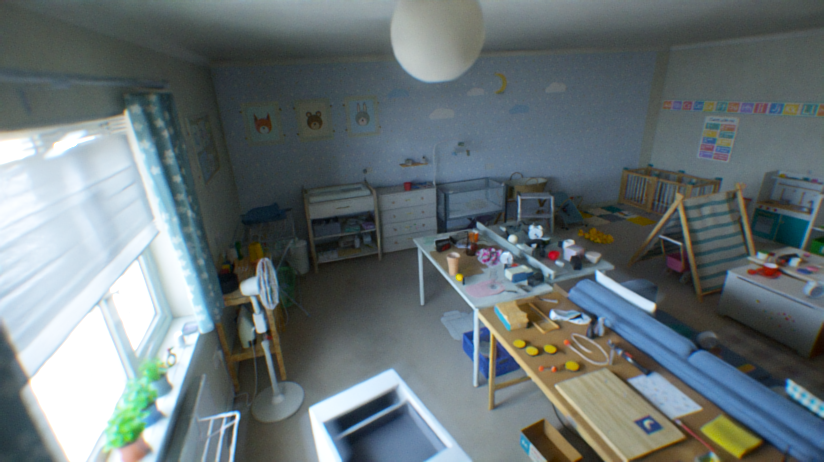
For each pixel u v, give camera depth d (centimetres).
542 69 533.9
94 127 174.8
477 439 241.2
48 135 143.2
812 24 382.7
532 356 203.2
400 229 502.9
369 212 519.9
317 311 390.2
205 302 208.6
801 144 456.0
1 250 99.3
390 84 477.4
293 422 261.0
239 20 194.8
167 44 255.7
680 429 157.3
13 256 102.9
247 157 454.6
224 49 315.3
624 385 178.7
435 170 534.8
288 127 457.5
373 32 265.1
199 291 205.5
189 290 203.2
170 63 266.9
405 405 160.5
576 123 580.6
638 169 642.9
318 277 460.7
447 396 275.5
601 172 626.8
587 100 573.1
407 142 508.9
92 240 142.2
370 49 384.6
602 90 575.3
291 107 451.2
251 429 257.4
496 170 564.9
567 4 201.4
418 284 431.7
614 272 433.9
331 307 395.9
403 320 367.3
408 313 378.0
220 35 240.3
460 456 133.8
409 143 510.3
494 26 269.0
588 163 612.6
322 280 452.9
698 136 569.1
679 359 187.1
